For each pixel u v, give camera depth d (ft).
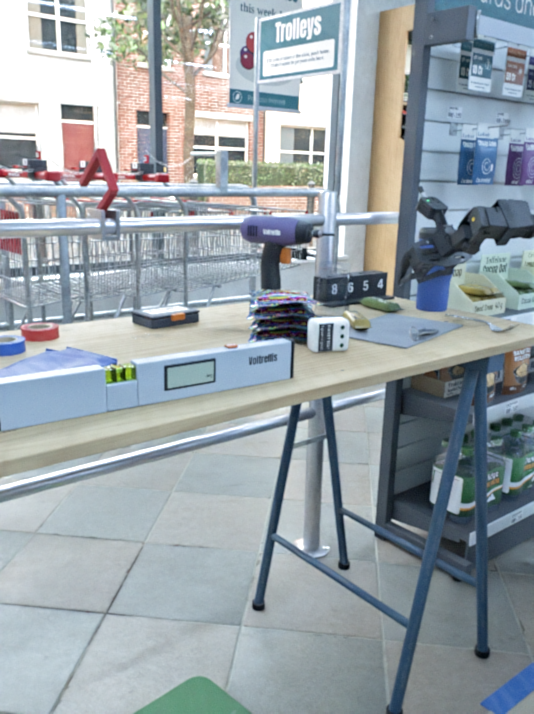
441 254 4.276
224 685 4.695
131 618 5.367
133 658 4.930
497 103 6.252
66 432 2.453
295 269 16.014
